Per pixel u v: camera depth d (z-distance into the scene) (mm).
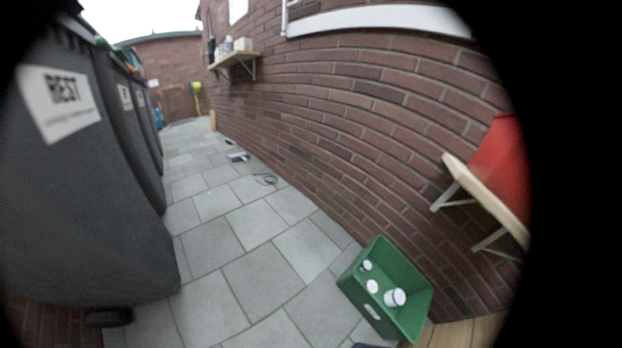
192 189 999
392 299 372
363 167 500
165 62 1908
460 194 175
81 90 121
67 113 98
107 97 272
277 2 308
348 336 352
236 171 1162
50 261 88
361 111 400
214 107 1752
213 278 558
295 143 811
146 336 340
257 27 510
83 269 146
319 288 514
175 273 500
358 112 410
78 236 123
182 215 817
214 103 1689
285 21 353
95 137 195
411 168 319
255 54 613
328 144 613
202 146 1612
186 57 2060
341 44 291
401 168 353
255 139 1199
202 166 1242
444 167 208
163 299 469
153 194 684
